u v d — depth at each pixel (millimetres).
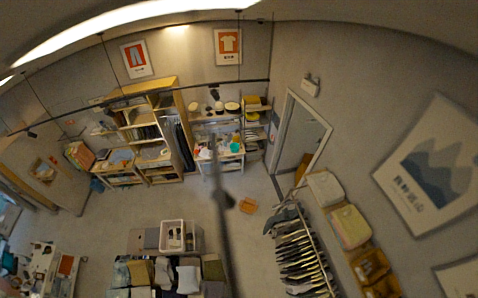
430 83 382
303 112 2131
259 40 2003
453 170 307
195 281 1298
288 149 2698
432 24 190
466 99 230
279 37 1810
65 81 1560
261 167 3464
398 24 367
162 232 1520
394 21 354
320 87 1267
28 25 124
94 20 294
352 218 876
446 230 295
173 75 2118
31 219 1732
